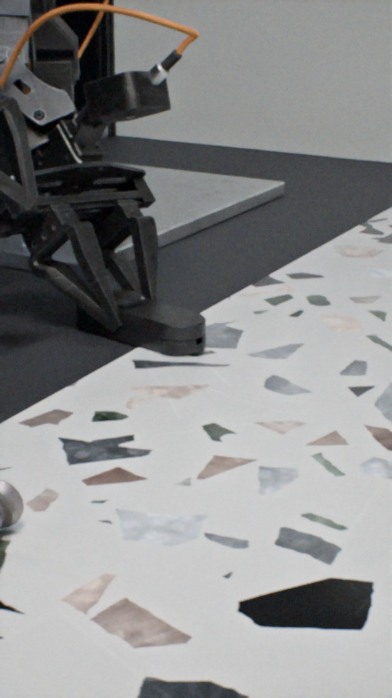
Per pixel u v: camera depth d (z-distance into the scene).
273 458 0.614
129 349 0.781
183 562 0.510
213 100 1.567
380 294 0.907
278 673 0.432
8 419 0.664
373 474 0.597
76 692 0.420
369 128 1.469
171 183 1.250
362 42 1.439
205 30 1.541
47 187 0.792
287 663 0.438
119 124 1.654
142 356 0.765
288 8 1.474
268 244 1.061
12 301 0.884
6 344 0.789
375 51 1.435
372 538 0.532
